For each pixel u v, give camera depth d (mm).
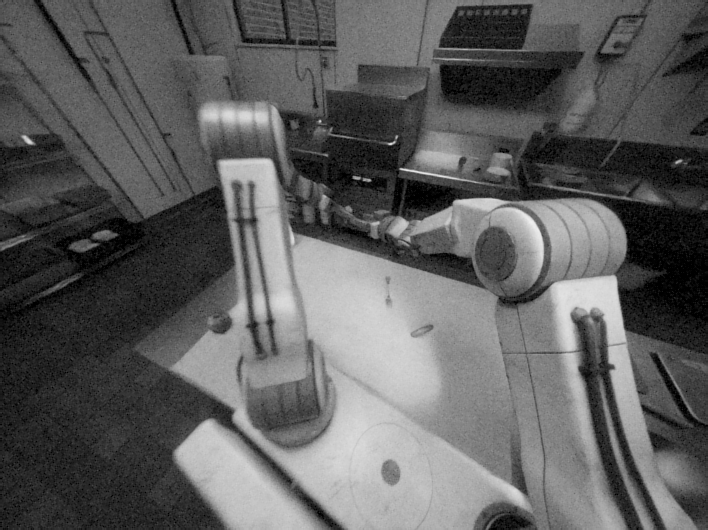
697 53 1415
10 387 1431
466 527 300
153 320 1794
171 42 2360
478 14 1645
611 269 181
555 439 184
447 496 320
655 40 1440
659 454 480
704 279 1854
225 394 615
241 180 254
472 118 2032
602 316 172
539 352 191
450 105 2035
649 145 1707
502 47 1462
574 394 168
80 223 2143
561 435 179
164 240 2529
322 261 1011
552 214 176
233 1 2242
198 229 2697
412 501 315
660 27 1406
